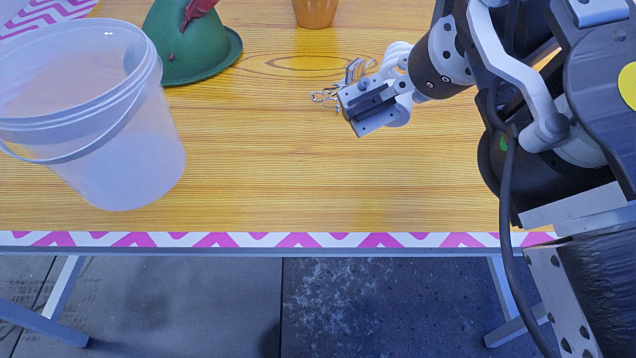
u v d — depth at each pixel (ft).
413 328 3.573
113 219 1.547
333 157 1.787
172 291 3.792
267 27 2.586
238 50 2.370
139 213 1.568
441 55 0.777
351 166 1.750
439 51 0.776
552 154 0.535
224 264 3.994
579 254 0.434
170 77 2.152
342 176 1.710
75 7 2.786
